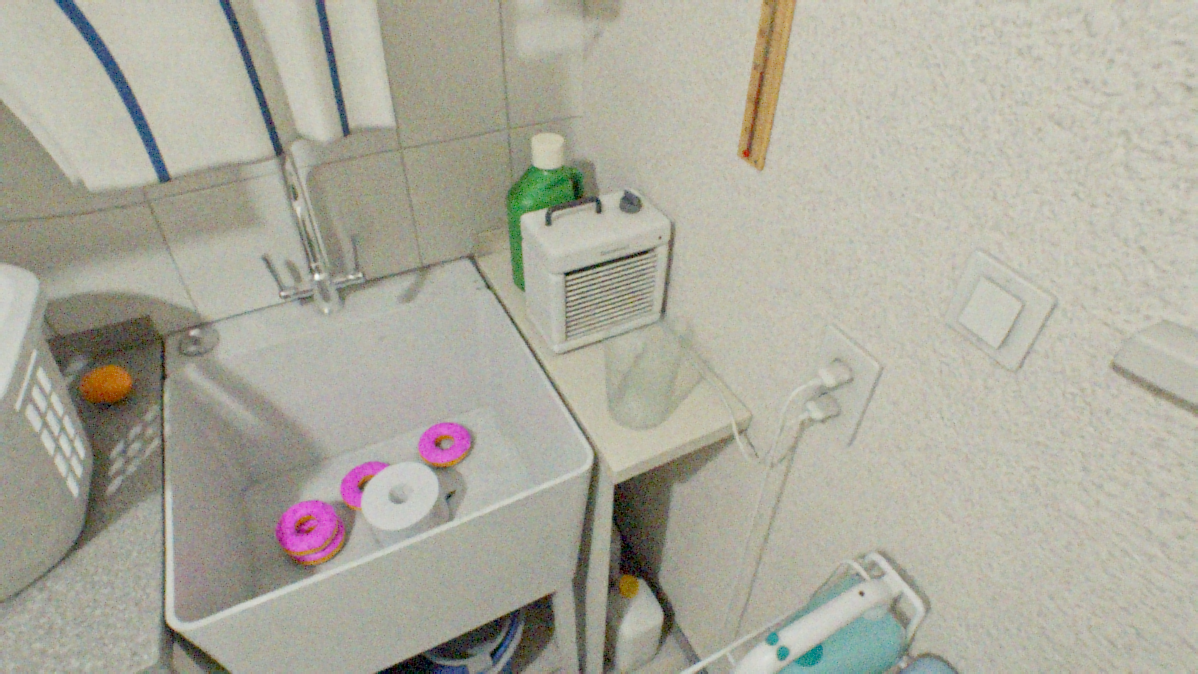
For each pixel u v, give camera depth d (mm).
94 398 974
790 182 806
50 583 791
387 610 923
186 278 1095
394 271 1282
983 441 654
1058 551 608
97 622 753
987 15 528
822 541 961
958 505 706
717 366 1089
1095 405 539
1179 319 474
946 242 630
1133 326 497
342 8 673
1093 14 468
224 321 1166
